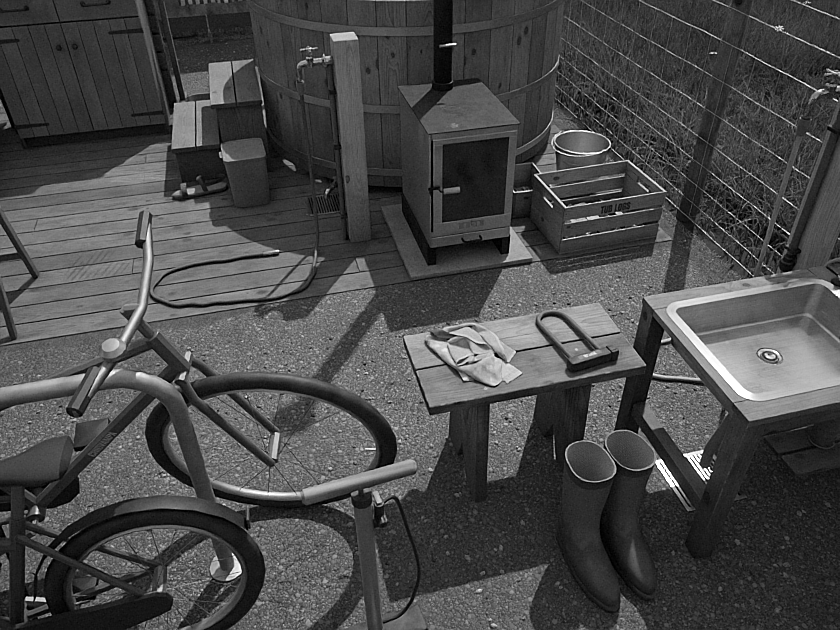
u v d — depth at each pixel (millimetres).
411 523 2061
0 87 3896
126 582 1672
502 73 3394
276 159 3993
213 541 1855
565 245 3157
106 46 3906
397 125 3408
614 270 3083
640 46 5095
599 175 3392
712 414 2393
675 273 3060
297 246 3260
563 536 1941
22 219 3488
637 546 1886
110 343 1318
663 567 1939
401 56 3203
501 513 2085
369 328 2783
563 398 2091
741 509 2086
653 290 2962
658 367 2583
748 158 3579
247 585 1716
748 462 1718
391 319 2827
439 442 2308
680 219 3410
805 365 1911
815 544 1990
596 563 1852
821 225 2244
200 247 3263
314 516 2084
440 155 2752
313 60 2773
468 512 2089
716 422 2364
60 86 3968
